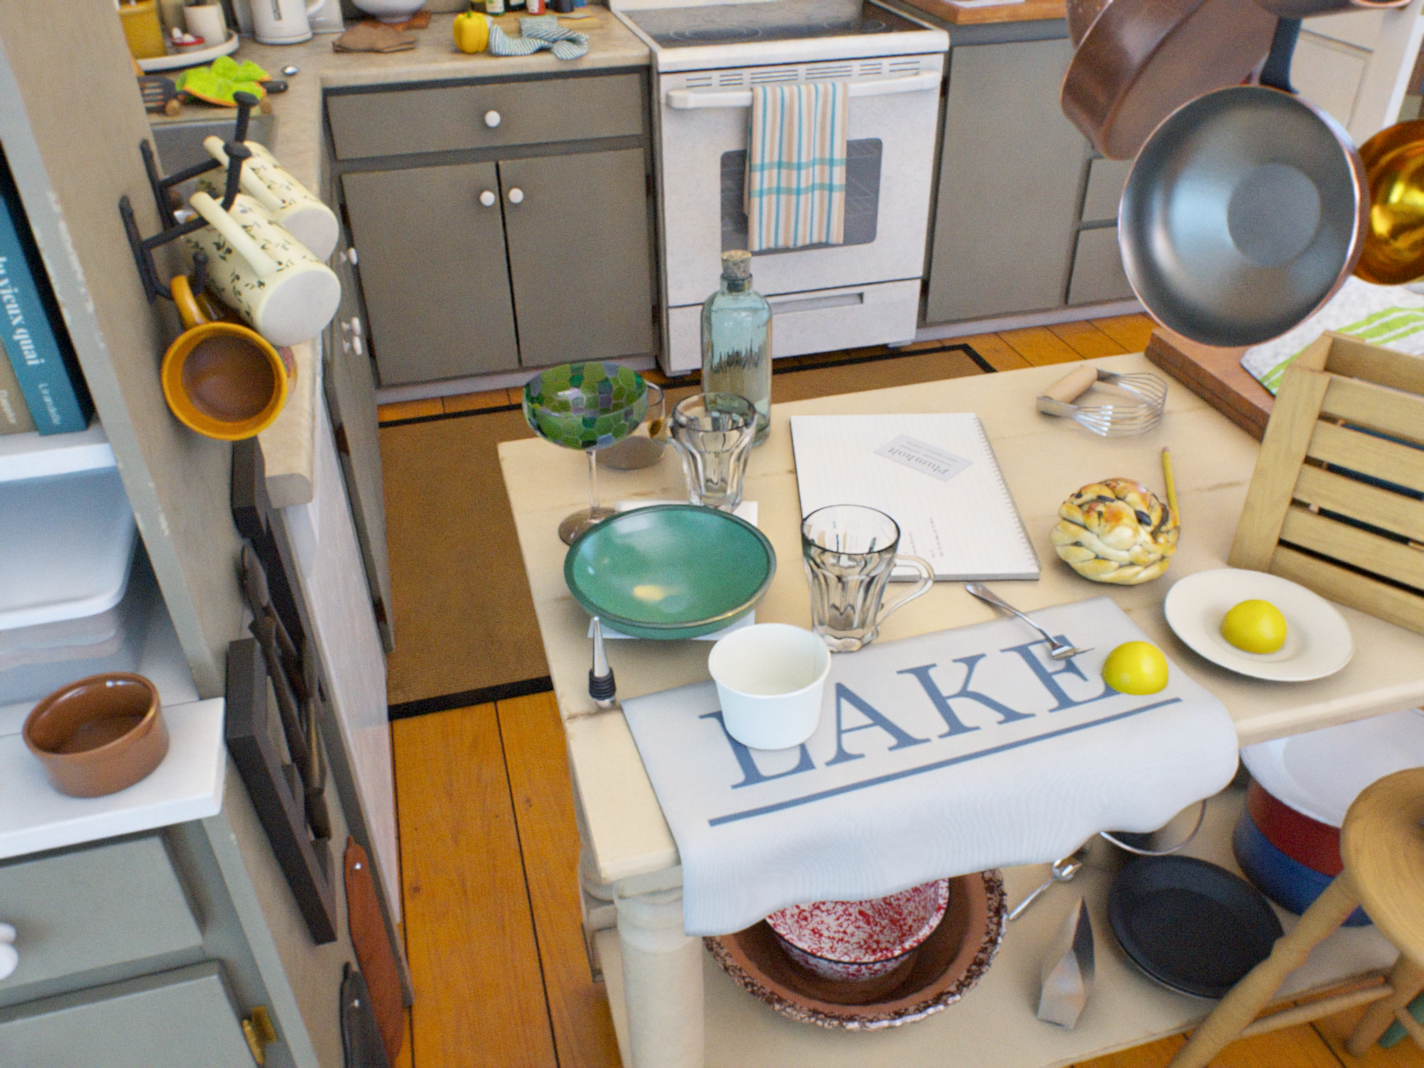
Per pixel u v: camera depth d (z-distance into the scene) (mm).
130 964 918
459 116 2807
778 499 1143
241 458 1078
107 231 772
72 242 688
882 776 826
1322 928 1219
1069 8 952
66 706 835
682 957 1079
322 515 1551
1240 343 884
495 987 1713
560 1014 1675
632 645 959
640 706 893
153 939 884
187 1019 943
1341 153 824
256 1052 988
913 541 1064
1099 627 967
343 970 1233
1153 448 1218
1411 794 1186
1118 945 1529
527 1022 1665
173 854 858
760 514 1121
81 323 713
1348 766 1536
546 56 2776
